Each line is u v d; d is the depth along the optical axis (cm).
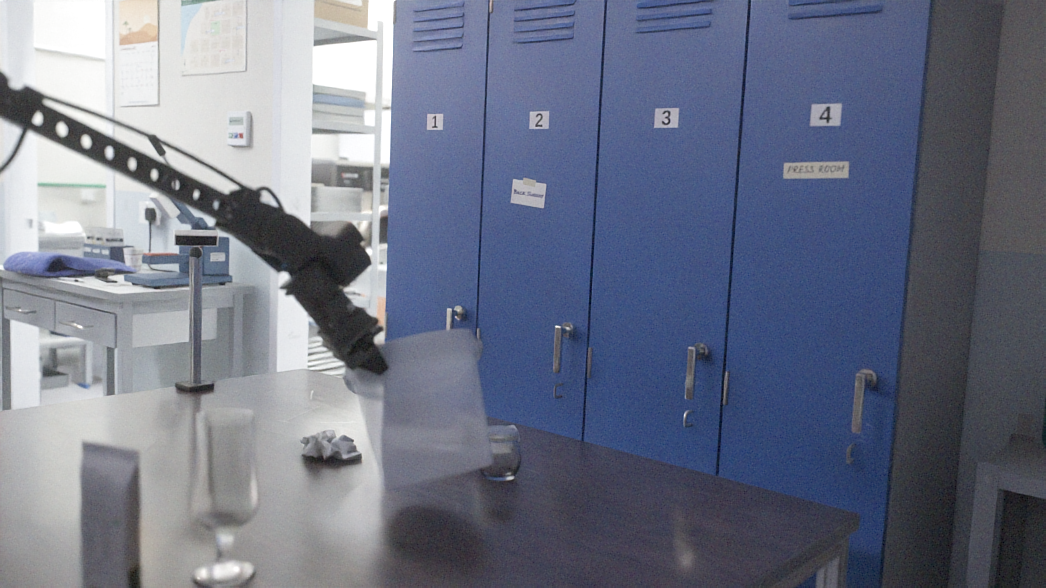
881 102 145.0
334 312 122.2
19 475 140.2
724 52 161.4
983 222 177.6
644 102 172.1
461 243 203.5
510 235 194.4
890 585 153.5
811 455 155.3
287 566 111.2
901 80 143.0
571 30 181.7
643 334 174.9
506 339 196.7
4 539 115.9
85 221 664.8
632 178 174.6
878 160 145.8
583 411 185.0
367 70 851.9
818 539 128.1
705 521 133.1
